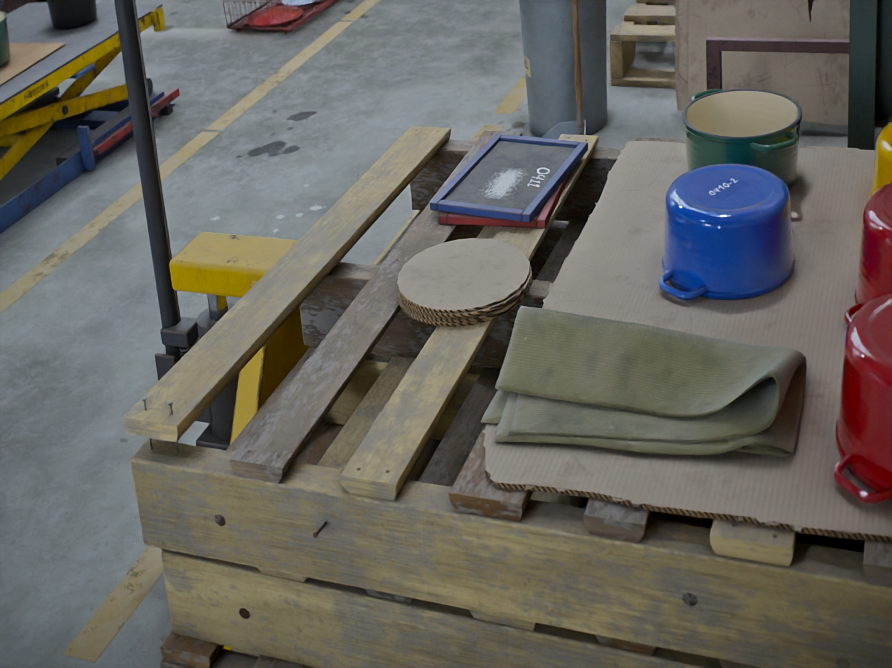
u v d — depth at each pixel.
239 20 5.321
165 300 2.231
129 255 3.519
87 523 2.490
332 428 2.165
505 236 2.066
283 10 5.258
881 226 1.665
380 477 1.545
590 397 1.594
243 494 1.620
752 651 1.404
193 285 2.145
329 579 1.607
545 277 2.237
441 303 1.851
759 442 1.472
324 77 4.631
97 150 4.095
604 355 1.632
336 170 3.873
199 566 1.712
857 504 1.394
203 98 4.581
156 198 2.182
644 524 1.417
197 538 1.672
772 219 1.787
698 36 3.765
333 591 1.630
